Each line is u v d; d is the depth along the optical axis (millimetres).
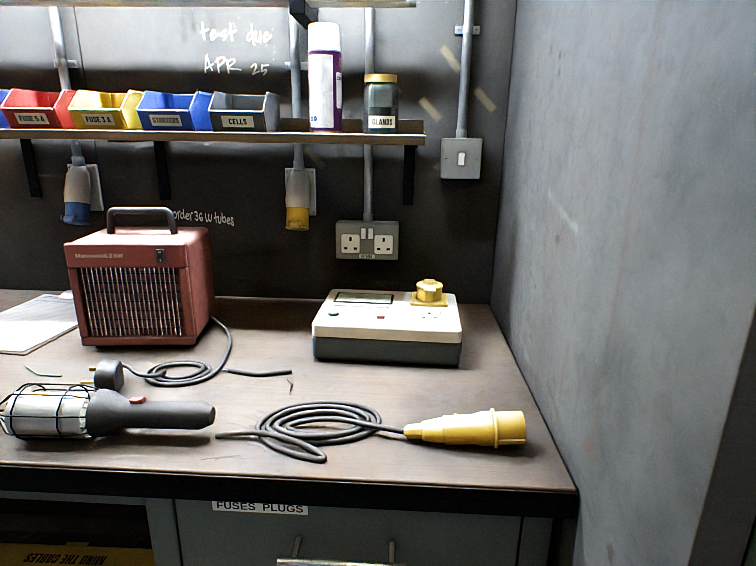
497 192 1140
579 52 644
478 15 1033
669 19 425
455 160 1077
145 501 672
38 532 1413
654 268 437
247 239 1205
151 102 981
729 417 336
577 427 612
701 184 372
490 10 1029
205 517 674
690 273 383
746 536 365
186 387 811
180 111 924
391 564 632
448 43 1052
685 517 380
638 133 475
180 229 998
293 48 1046
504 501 601
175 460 635
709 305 358
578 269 624
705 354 361
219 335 1014
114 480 622
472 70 1065
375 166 1137
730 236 337
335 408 750
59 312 1113
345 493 610
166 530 685
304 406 748
